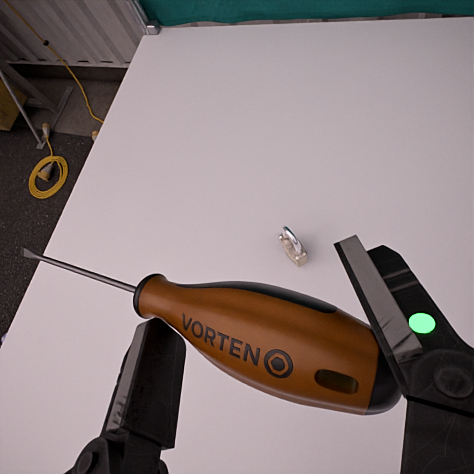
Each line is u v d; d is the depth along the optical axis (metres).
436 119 0.377
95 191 0.513
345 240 0.079
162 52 0.564
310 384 0.076
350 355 0.074
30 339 0.464
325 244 0.373
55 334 0.453
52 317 0.464
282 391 0.081
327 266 0.365
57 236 0.509
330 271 0.363
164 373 0.097
